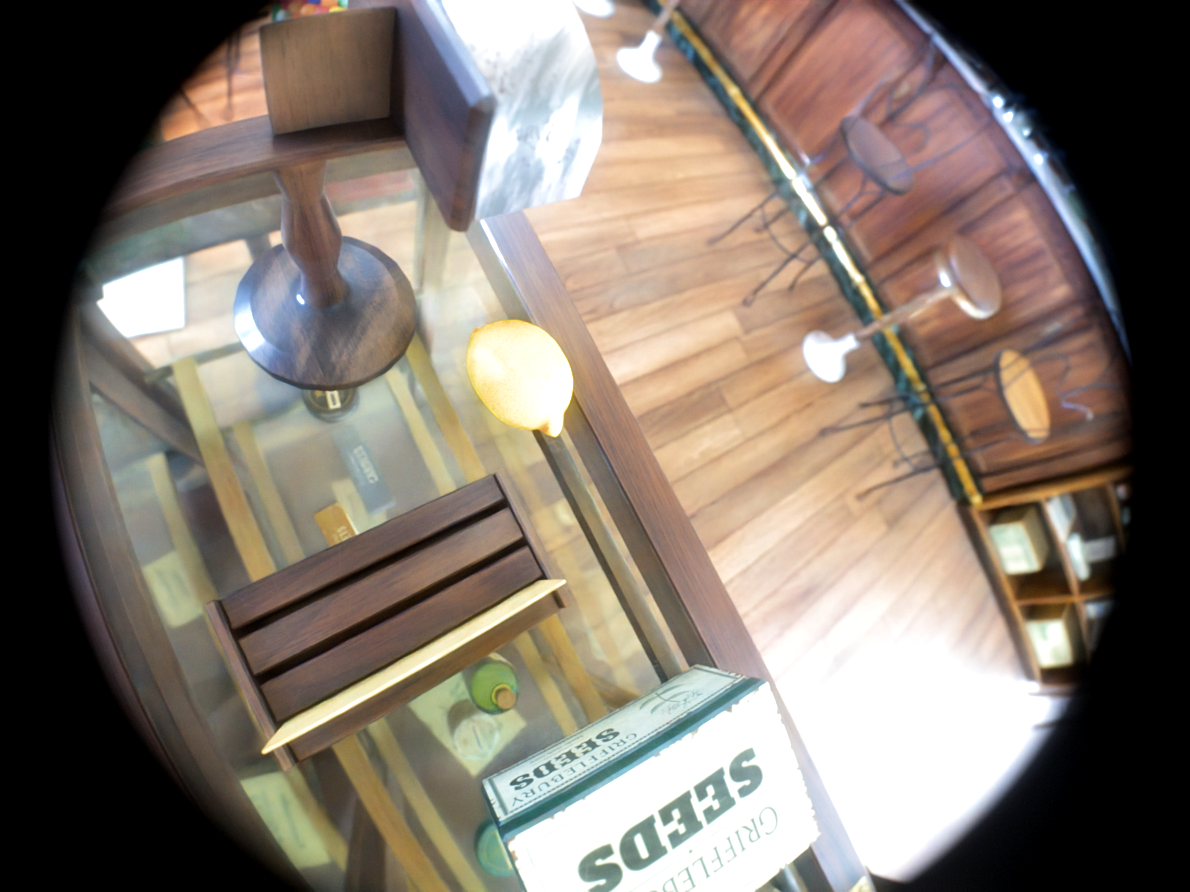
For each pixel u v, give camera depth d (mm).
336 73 191
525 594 299
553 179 227
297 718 245
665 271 1970
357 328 348
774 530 1804
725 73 2397
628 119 2176
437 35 161
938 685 1921
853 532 1959
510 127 189
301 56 174
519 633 311
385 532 298
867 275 2250
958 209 1795
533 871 233
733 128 2483
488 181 204
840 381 2193
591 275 1821
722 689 330
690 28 2415
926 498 2211
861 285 2139
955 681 1970
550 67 189
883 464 2151
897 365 2307
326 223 264
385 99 218
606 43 2311
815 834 298
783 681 1637
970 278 1456
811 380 2117
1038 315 1698
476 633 254
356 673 270
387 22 180
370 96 212
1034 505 2128
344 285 343
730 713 301
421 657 259
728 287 2084
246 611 257
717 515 1727
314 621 269
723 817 279
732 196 2288
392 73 206
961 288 1467
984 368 1976
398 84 205
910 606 1976
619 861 250
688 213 2128
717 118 2456
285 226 258
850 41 1832
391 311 365
